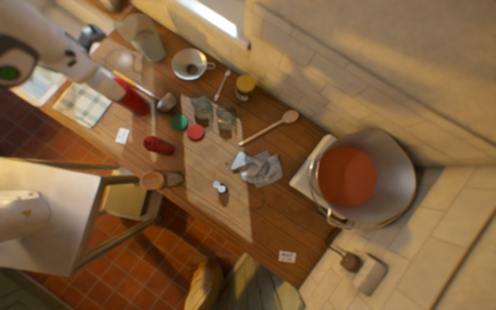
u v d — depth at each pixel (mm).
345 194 680
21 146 1715
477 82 349
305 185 734
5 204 685
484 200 445
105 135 815
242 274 1356
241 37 613
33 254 761
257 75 759
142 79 839
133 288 1600
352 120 644
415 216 550
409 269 474
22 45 363
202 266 1484
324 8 387
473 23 288
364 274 515
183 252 1628
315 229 778
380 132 597
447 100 406
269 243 772
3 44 343
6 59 352
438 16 302
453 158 528
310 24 436
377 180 683
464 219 451
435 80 384
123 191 1430
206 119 822
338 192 681
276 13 464
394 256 524
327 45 457
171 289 1599
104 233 1642
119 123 820
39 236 767
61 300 1592
